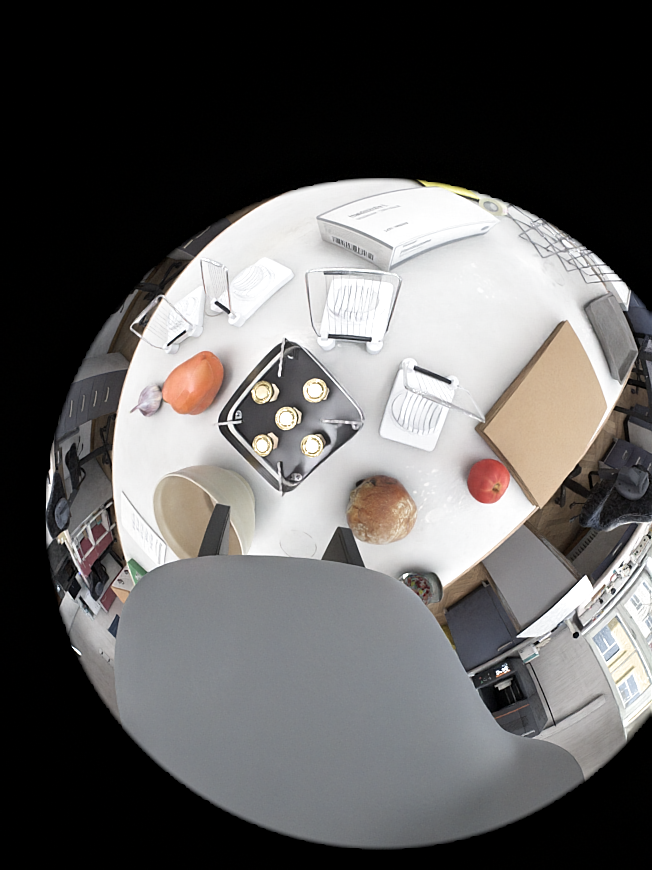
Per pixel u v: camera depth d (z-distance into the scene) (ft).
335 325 0.526
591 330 0.415
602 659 2.544
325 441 0.637
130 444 0.557
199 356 0.377
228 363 0.552
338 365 0.649
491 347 0.620
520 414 0.709
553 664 3.595
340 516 0.999
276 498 0.914
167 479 0.488
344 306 0.468
